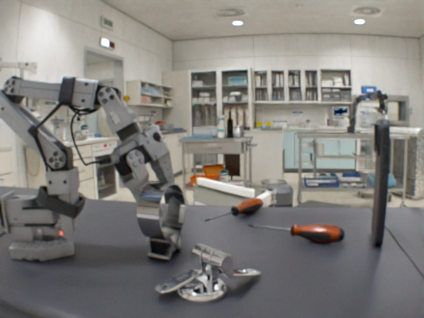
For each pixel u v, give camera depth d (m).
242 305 0.291
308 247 0.429
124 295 0.306
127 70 5.516
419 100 6.507
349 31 6.488
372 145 4.734
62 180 0.386
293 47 7.007
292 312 0.272
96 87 0.385
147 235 0.397
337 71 6.823
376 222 0.401
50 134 0.413
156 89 6.414
